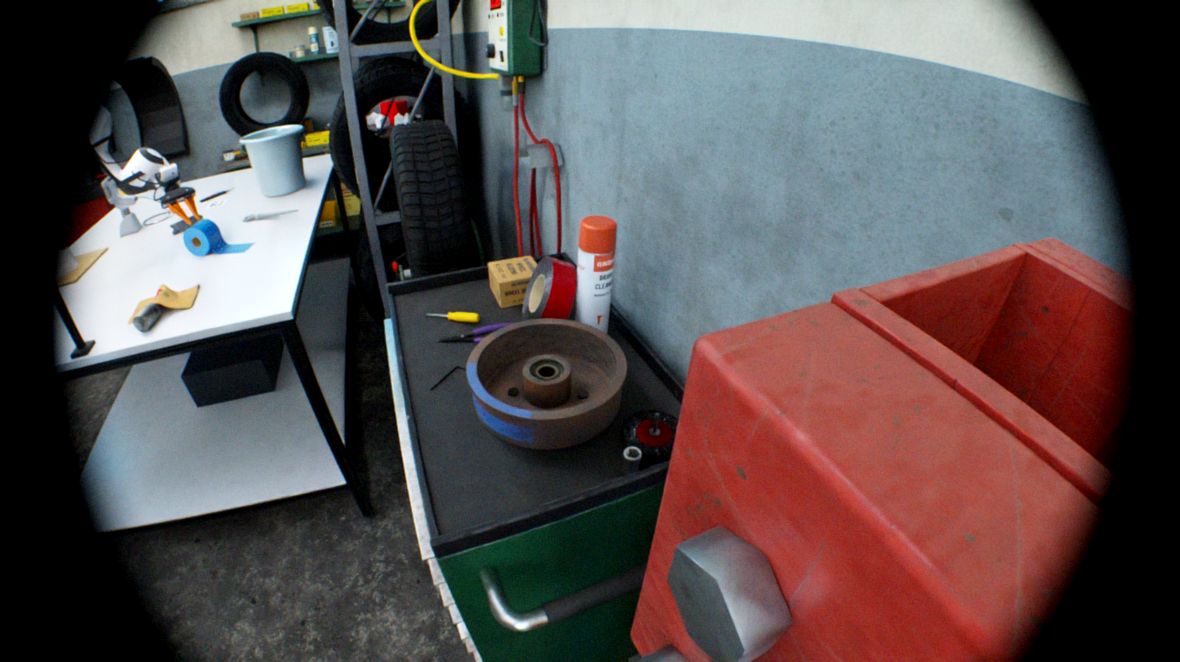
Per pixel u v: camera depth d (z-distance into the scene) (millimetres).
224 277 1203
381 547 1472
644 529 696
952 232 348
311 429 1602
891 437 57
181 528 1393
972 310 119
